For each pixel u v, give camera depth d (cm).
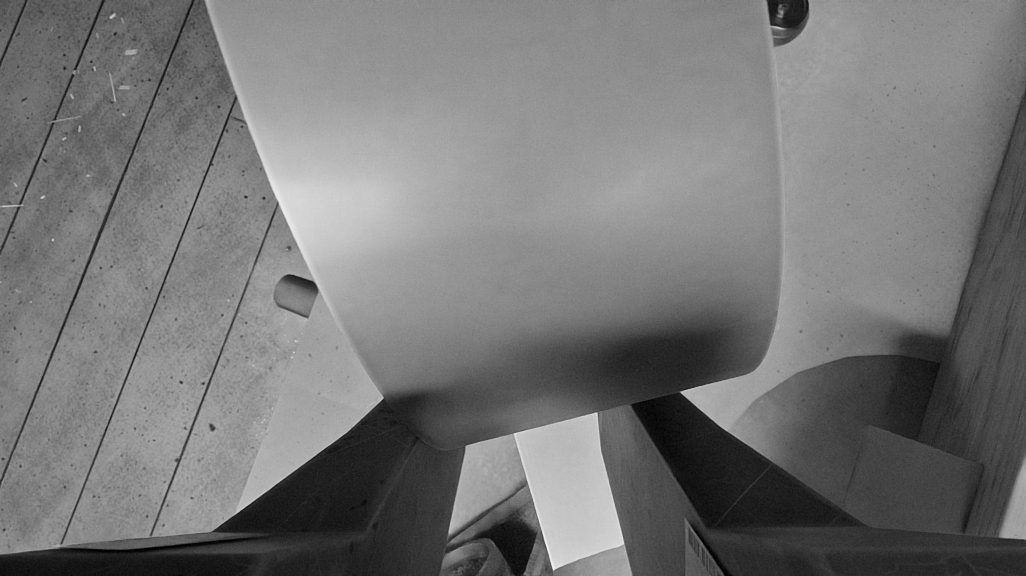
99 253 138.9
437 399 6.3
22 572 5.0
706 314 5.9
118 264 138.3
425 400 6.3
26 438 136.3
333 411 41.0
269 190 137.3
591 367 6.3
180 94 140.8
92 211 139.8
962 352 36.6
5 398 137.4
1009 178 37.9
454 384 6.2
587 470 14.7
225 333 135.1
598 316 5.7
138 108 141.1
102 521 133.4
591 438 14.6
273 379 133.5
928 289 39.0
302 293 44.7
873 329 39.1
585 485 14.7
